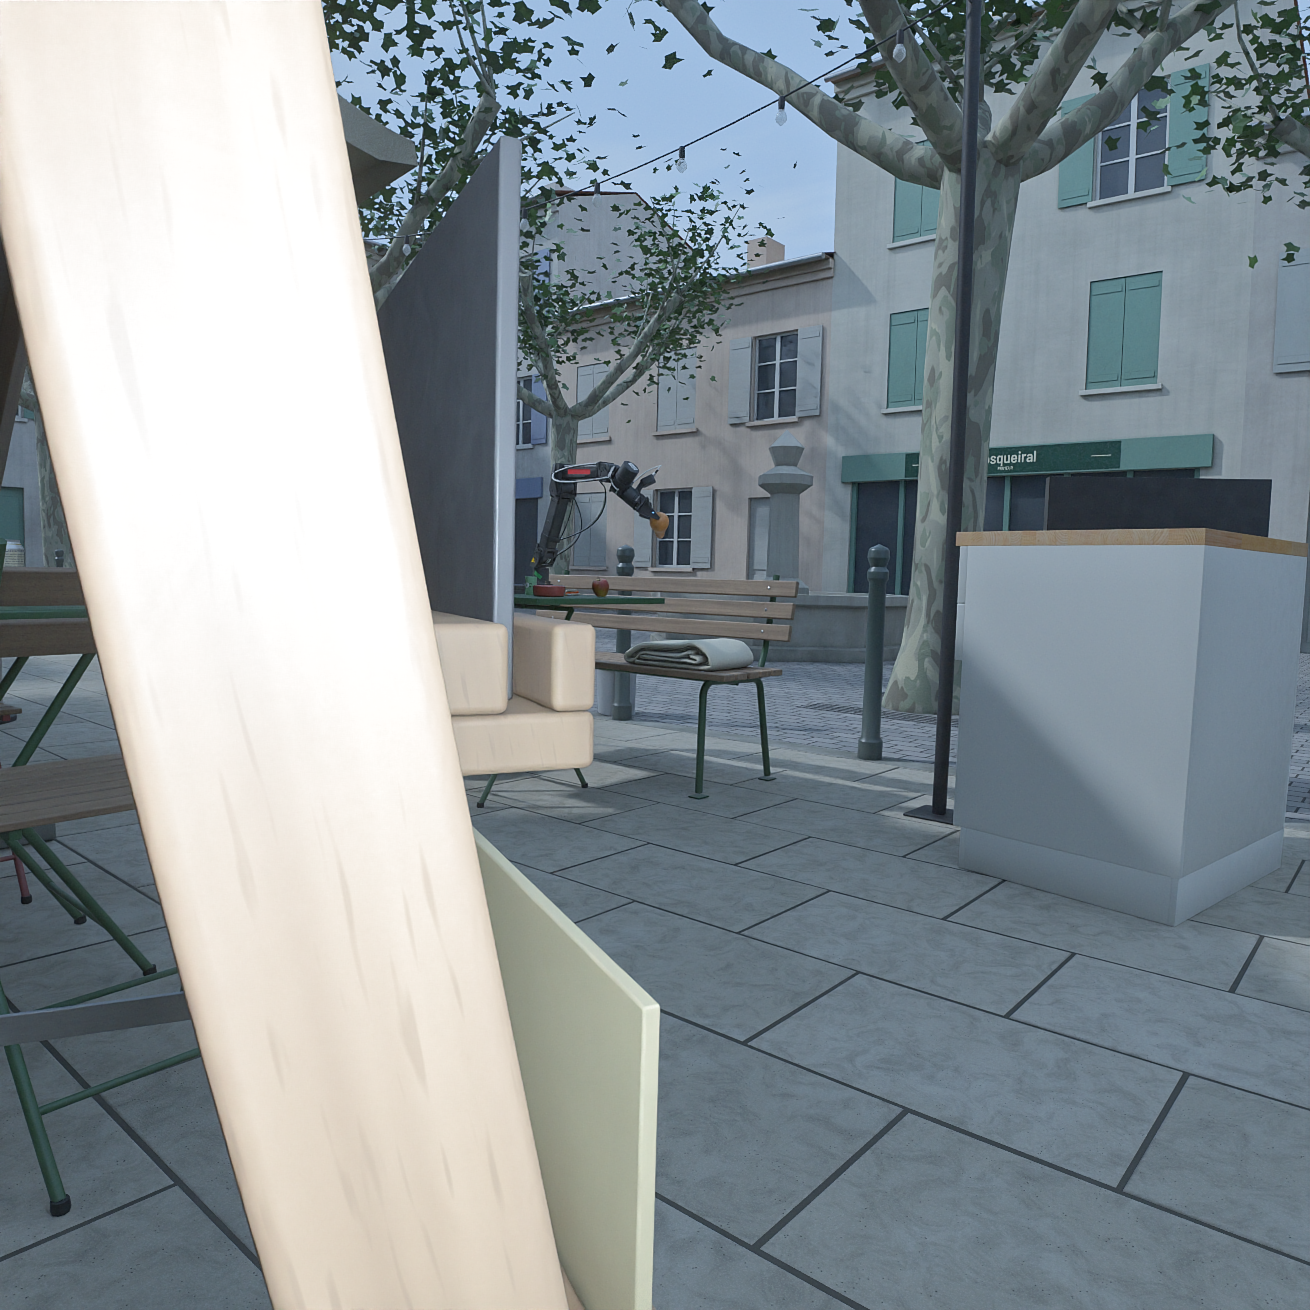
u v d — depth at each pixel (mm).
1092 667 2324
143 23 66
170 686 71
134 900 2197
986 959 1988
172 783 72
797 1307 1009
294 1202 79
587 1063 264
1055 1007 1761
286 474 74
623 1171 242
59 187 65
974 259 5409
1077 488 3438
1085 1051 1594
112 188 67
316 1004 78
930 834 2976
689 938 2075
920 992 1826
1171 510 3376
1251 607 2338
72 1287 996
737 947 2030
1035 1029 1674
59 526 13631
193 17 68
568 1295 267
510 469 204
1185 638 2152
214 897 74
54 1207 1105
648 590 4041
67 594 1127
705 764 4013
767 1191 1211
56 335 66
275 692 75
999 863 2539
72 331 66
